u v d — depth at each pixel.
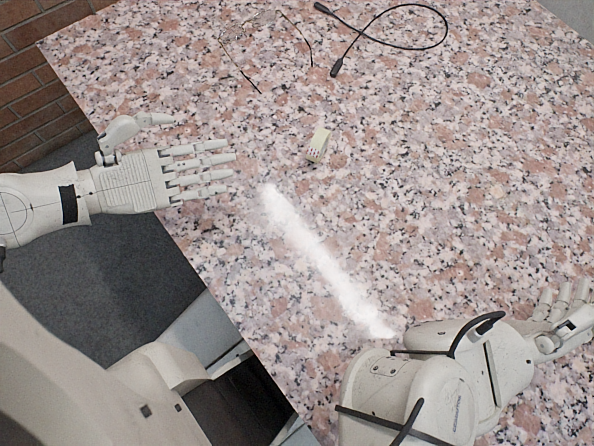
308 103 0.672
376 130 0.657
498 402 0.364
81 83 0.674
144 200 0.472
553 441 0.497
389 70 0.704
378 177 0.626
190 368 0.372
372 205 0.608
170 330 0.858
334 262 0.574
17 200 0.381
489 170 0.637
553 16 0.766
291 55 0.709
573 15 0.928
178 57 0.700
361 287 0.562
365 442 0.305
